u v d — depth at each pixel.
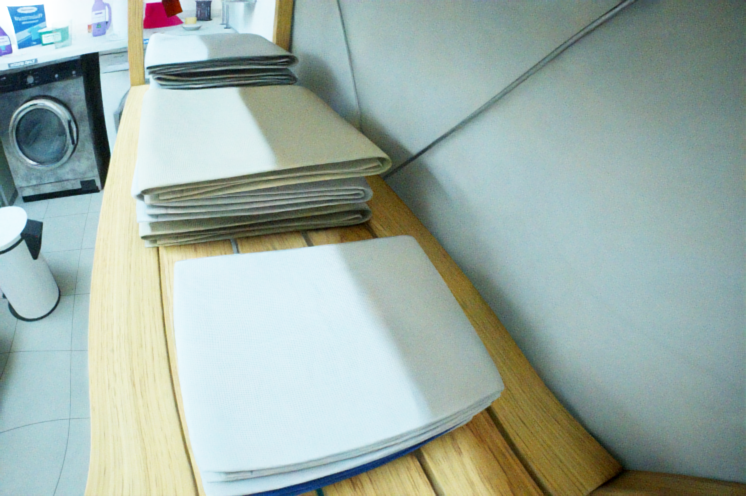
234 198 0.396
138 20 0.757
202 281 0.277
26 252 1.045
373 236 0.459
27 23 1.466
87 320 1.231
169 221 0.399
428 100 0.453
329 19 0.694
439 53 0.411
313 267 0.303
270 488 0.159
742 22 0.162
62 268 1.427
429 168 0.473
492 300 0.371
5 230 0.982
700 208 0.173
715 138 0.168
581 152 0.238
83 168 1.807
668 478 0.196
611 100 0.204
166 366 0.276
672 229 0.182
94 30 1.559
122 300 0.328
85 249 1.552
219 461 0.157
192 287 0.270
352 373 0.224
